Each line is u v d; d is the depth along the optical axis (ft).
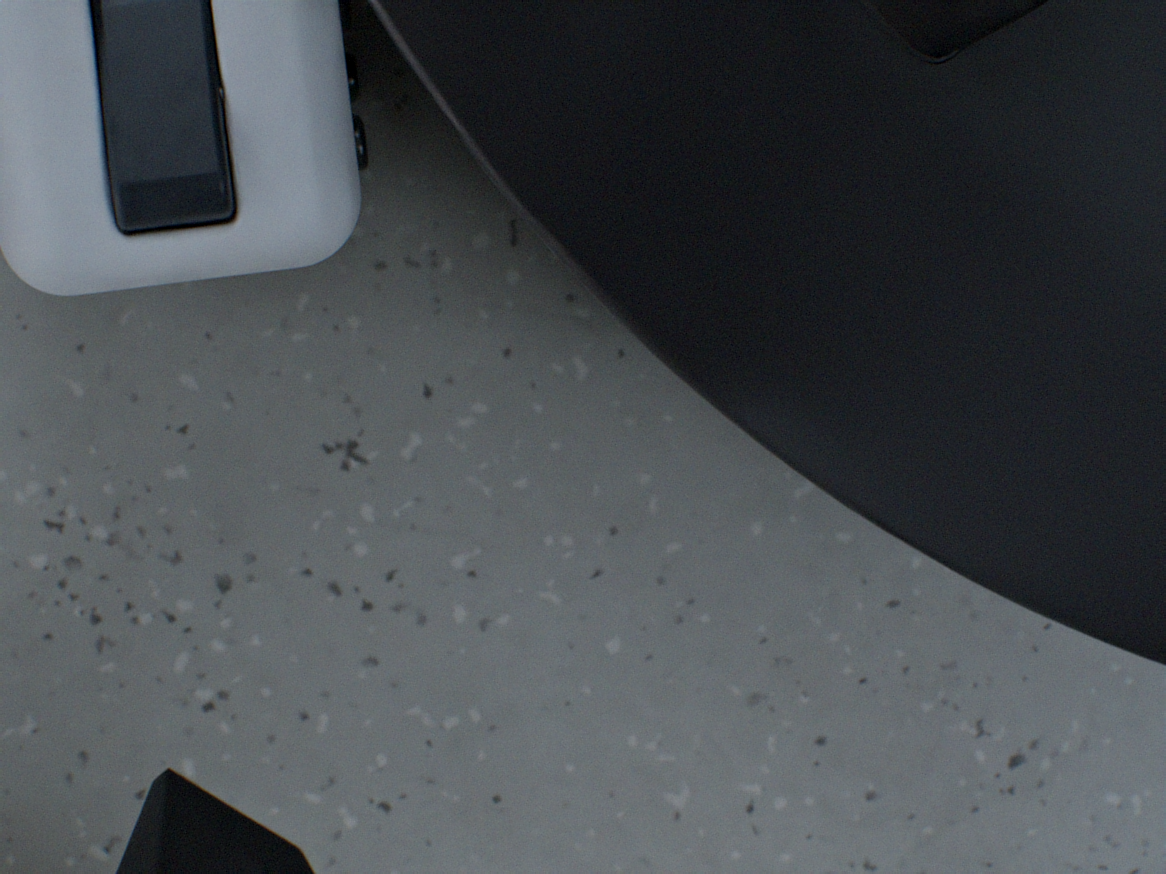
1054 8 0.825
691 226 0.850
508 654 0.997
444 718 0.998
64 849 0.992
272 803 0.996
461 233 0.977
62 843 0.991
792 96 0.836
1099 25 0.825
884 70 0.831
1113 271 0.845
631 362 0.988
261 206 0.854
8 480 0.973
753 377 0.862
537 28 0.837
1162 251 0.843
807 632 1.006
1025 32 0.826
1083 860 1.027
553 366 0.986
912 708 1.013
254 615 0.987
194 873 0.532
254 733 0.993
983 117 0.833
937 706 1.014
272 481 0.982
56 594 0.980
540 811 1.005
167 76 0.845
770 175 0.843
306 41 0.852
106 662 0.985
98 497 0.977
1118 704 1.020
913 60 0.830
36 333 0.968
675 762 1.008
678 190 0.847
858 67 0.831
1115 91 0.830
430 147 0.972
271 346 0.976
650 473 0.994
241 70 0.849
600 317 0.985
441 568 0.991
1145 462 0.866
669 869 1.013
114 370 0.972
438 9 0.839
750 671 1.006
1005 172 0.837
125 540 0.980
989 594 1.011
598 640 1.000
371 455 0.984
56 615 0.981
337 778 0.997
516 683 0.999
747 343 0.859
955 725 1.016
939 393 0.861
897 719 1.013
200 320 0.973
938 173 0.839
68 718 0.986
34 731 0.985
